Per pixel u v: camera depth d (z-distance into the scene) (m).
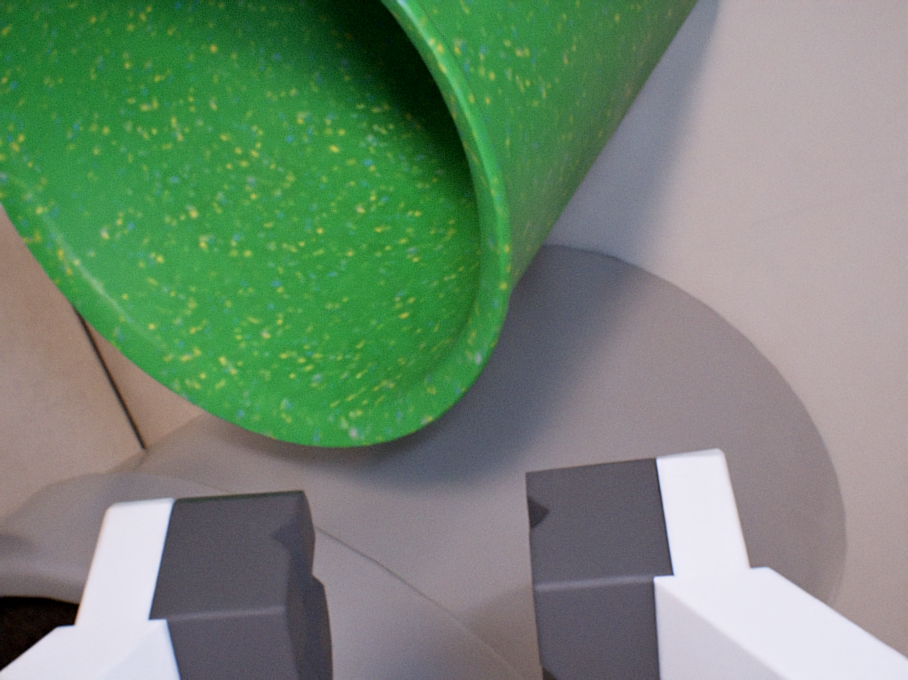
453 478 0.286
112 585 0.132
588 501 0.135
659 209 0.339
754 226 0.329
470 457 0.291
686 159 0.329
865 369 0.333
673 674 0.128
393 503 0.279
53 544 0.271
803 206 0.321
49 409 0.434
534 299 0.332
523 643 0.268
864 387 0.336
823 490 0.341
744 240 0.332
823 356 0.337
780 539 0.322
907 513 0.346
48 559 0.267
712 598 0.124
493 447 0.294
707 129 0.323
